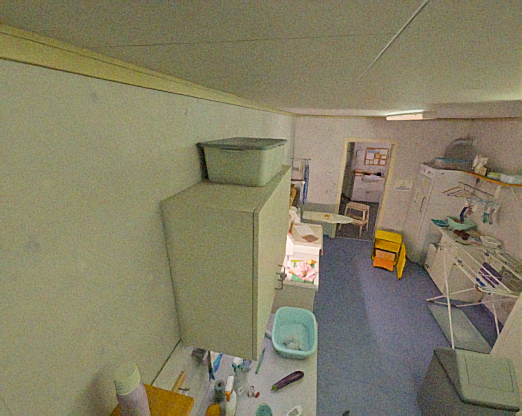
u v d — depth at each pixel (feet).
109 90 1.714
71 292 1.589
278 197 3.299
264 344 5.185
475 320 9.669
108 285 1.883
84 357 1.741
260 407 3.807
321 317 9.602
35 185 1.322
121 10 0.922
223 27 1.057
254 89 3.166
